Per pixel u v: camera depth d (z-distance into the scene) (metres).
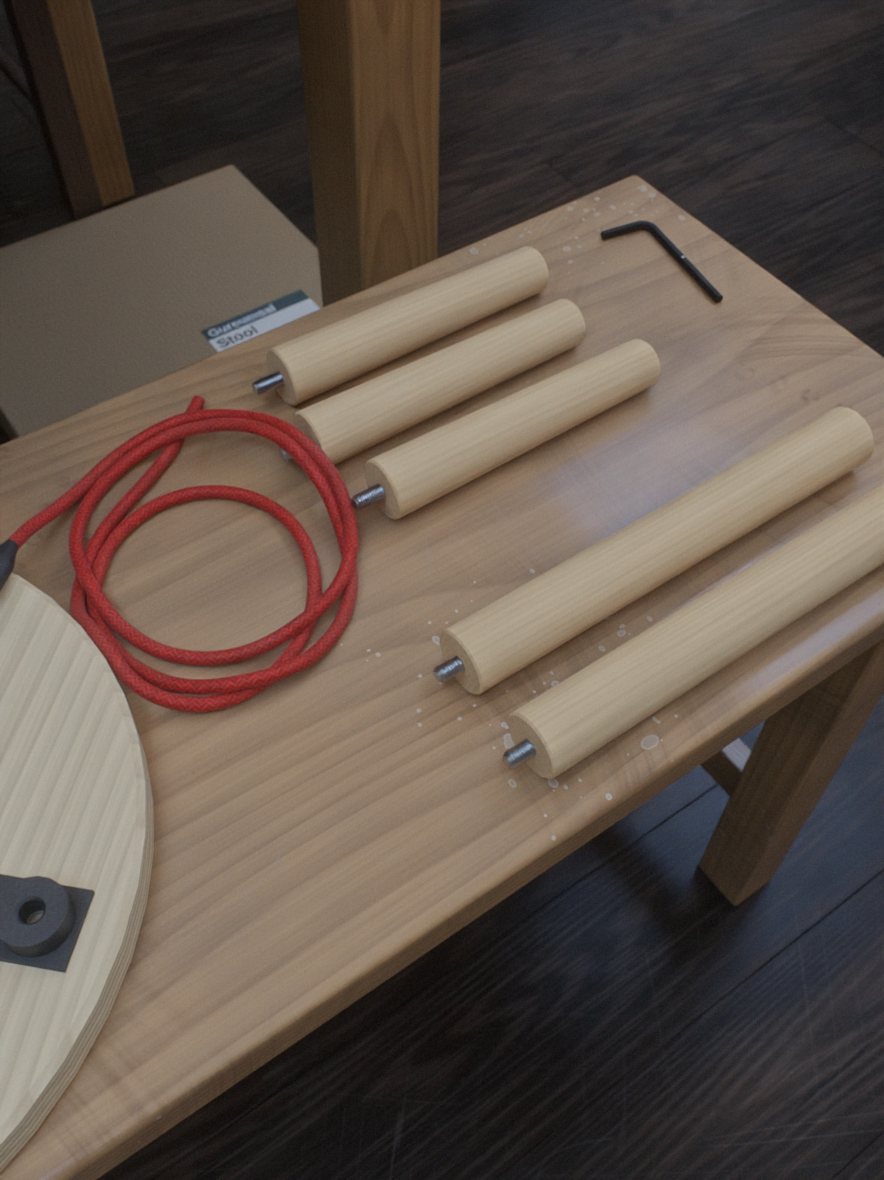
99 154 1.409
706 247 0.704
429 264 0.689
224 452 0.594
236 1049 0.417
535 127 1.589
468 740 0.495
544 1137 0.817
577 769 0.487
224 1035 0.419
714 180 1.522
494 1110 0.827
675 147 1.566
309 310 1.207
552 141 1.570
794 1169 0.808
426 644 0.524
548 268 0.689
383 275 0.874
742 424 0.613
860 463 0.579
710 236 0.711
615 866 0.941
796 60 1.709
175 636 0.524
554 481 0.586
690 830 0.961
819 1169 0.808
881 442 0.607
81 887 0.427
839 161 1.554
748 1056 0.853
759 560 0.526
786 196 1.503
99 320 1.193
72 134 1.234
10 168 1.509
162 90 1.628
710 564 0.555
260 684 0.498
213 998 0.427
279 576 0.546
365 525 0.566
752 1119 0.827
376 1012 0.867
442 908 0.450
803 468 0.556
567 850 0.483
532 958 0.894
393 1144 0.812
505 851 0.464
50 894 0.410
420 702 0.506
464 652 0.488
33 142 1.545
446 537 0.562
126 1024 0.421
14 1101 0.382
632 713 0.479
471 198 1.488
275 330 0.651
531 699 0.508
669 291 0.678
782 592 0.509
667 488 0.584
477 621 0.495
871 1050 0.857
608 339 0.652
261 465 0.589
